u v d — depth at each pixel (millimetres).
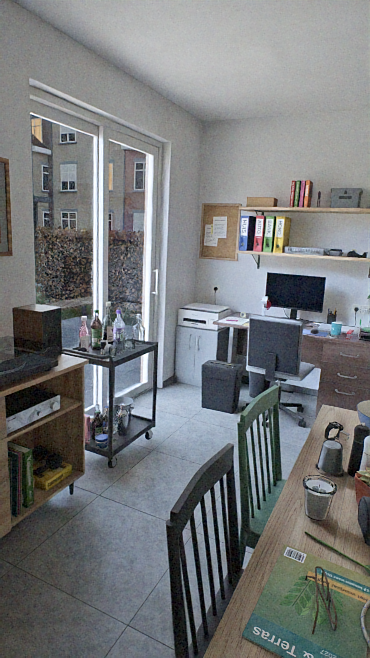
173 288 4070
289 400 3979
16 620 1624
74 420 2371
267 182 3982
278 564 967
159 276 3935
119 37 2444
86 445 2680
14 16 2120
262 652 764
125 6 2104
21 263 2374
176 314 4204
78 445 2390
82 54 2575
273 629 806
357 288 3787
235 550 1308
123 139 3203
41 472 2272
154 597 1756
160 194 3772
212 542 2087
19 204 2306
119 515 2254
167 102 3519
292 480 1316
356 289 3792
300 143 3794
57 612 1666
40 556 1946
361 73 2798
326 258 3578
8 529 1925
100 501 2363
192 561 1960
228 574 1274
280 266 4062
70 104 2651
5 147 2178
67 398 2347
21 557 1935
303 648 771
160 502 2379
